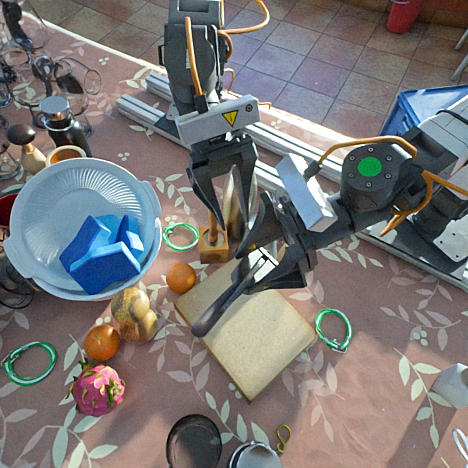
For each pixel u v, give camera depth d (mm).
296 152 959
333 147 375
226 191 723
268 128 998
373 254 848
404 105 1836
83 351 701
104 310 746
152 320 690
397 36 2753
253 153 451
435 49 2672
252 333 699
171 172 955
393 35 2759
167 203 900
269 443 634
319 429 650
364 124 2227
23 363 686
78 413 645
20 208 614
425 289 807
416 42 2716
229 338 692
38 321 729
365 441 645
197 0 490
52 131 825
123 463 609
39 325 724
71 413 644
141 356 701
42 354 696
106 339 665
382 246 845
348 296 788
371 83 2446
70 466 603
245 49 2594
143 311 615
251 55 2559
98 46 1221
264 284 496
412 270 831
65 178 689
